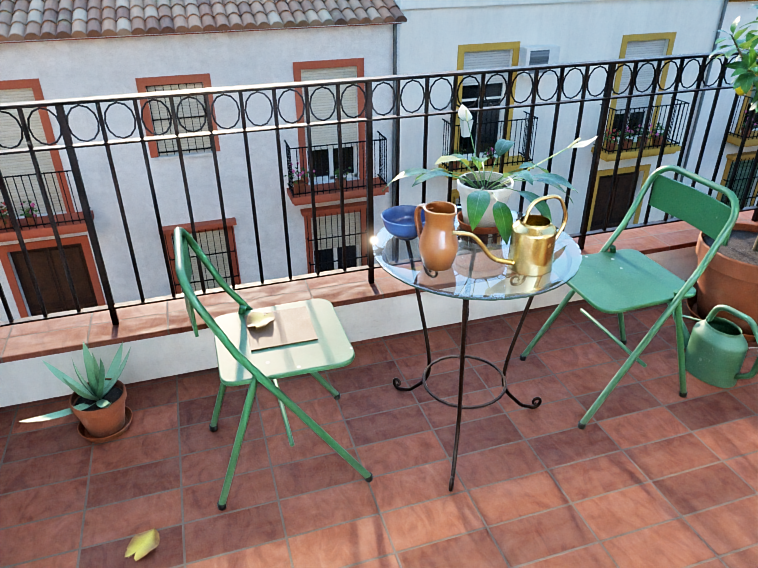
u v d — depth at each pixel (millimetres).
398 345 2553
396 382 2343
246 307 1949
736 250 2527
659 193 2190
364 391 2299
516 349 2521
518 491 1882
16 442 2082
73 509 1837
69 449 2052
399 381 2278
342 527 1773
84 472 1963
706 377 2312
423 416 2177
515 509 1823
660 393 2274
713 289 2544
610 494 1869
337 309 2476
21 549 1719
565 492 1877
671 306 1978
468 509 1825
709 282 2551
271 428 2131
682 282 2079
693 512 1808
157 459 2009
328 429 2124
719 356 2248
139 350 2298
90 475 1952
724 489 1882
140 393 2300
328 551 1705
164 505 1847
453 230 1609
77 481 1931
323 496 1872
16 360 2156
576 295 2835
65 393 2291
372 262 2513
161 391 2309
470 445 2052
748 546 1707
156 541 1734
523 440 2070
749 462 1976
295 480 1927
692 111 2639
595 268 2170
